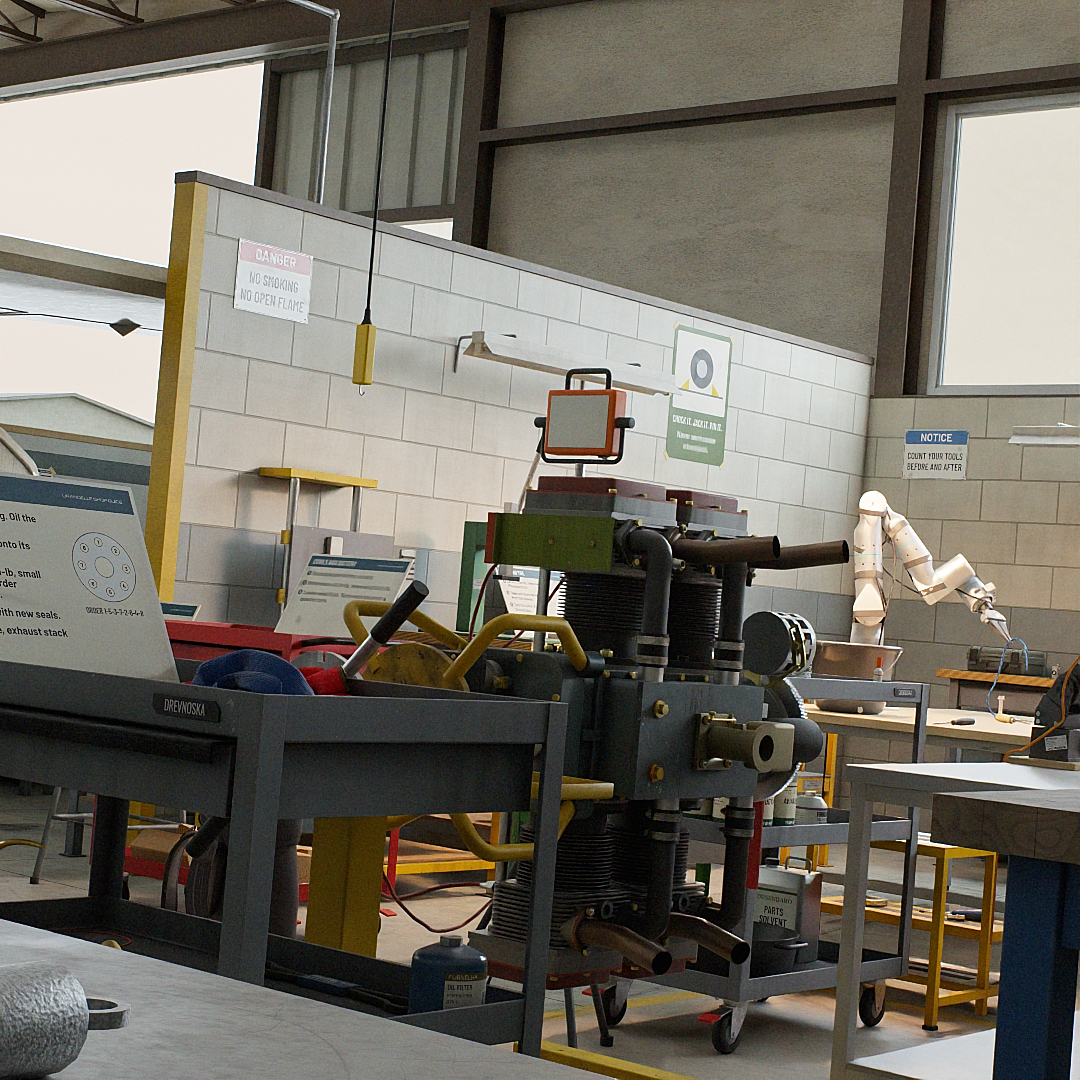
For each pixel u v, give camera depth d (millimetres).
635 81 12086
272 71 14270
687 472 9569
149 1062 501
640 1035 5162
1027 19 10508
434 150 13349
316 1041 540
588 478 3580
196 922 2979
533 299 8699
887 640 10572
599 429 4791
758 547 3522
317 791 2317
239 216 7458
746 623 3858
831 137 11199
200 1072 495
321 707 2269
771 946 5174
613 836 3716
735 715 3607
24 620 2837
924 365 10730
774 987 5081
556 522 3593
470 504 8452
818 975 5230
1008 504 10202
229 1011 569
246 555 7547
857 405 10657
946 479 10425
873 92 10876
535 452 8747
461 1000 2505
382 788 2395
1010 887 1623
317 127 14091
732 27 11673
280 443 7651
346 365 7891
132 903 3070
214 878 4812
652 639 3463
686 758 3503
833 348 10446
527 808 2593
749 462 9944
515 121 12655
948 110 10720
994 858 5764
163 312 7902
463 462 8410
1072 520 9981
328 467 7840
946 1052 4078
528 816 6218
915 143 10692
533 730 2543
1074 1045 4259
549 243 12407
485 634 3180
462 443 8401
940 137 10774
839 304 11085
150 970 619
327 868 3156
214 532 7427
